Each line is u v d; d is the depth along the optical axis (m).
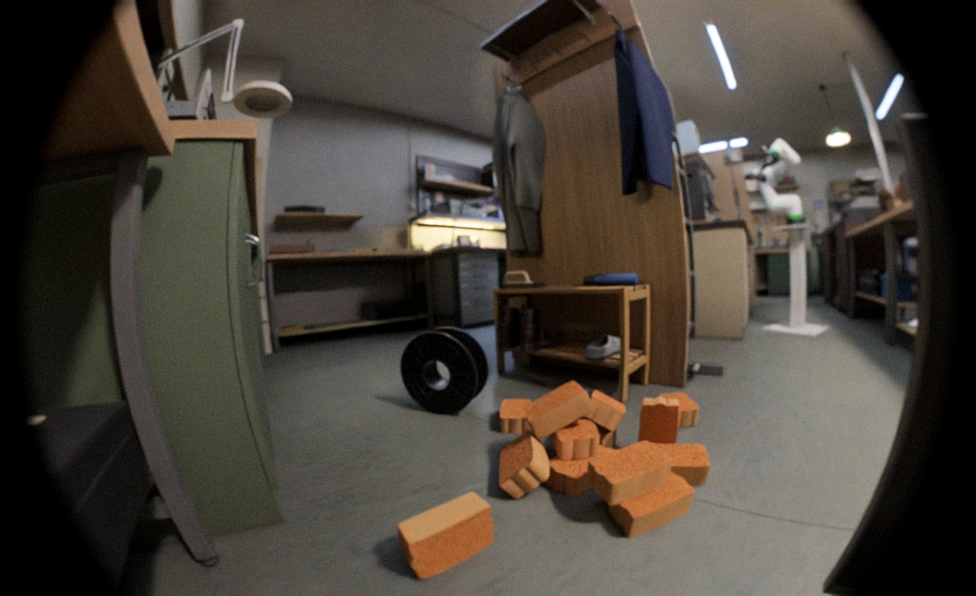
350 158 3.077
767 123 2.955
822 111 2.130
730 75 2.168
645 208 1.132
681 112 3.263
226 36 1.364
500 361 1.519
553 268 1.532
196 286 0.380
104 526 0.087
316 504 0.529
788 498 0.359
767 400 0.788
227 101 0.666
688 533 0.385
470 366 1.004
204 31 1.161
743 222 1.558
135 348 0.255
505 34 1.310
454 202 3.448
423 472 0.692
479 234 4.215
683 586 0.279
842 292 1.795
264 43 1.640
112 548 0.082
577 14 1.122
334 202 3.001
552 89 1.388
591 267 1.364
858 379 0.668
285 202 2.653
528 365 1.630
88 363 0.228
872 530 0.098
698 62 2.161
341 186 3.039
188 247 0.367
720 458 0.576
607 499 0.461
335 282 3.051
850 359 0.866
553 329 1.566
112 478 0.133
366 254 2.647
